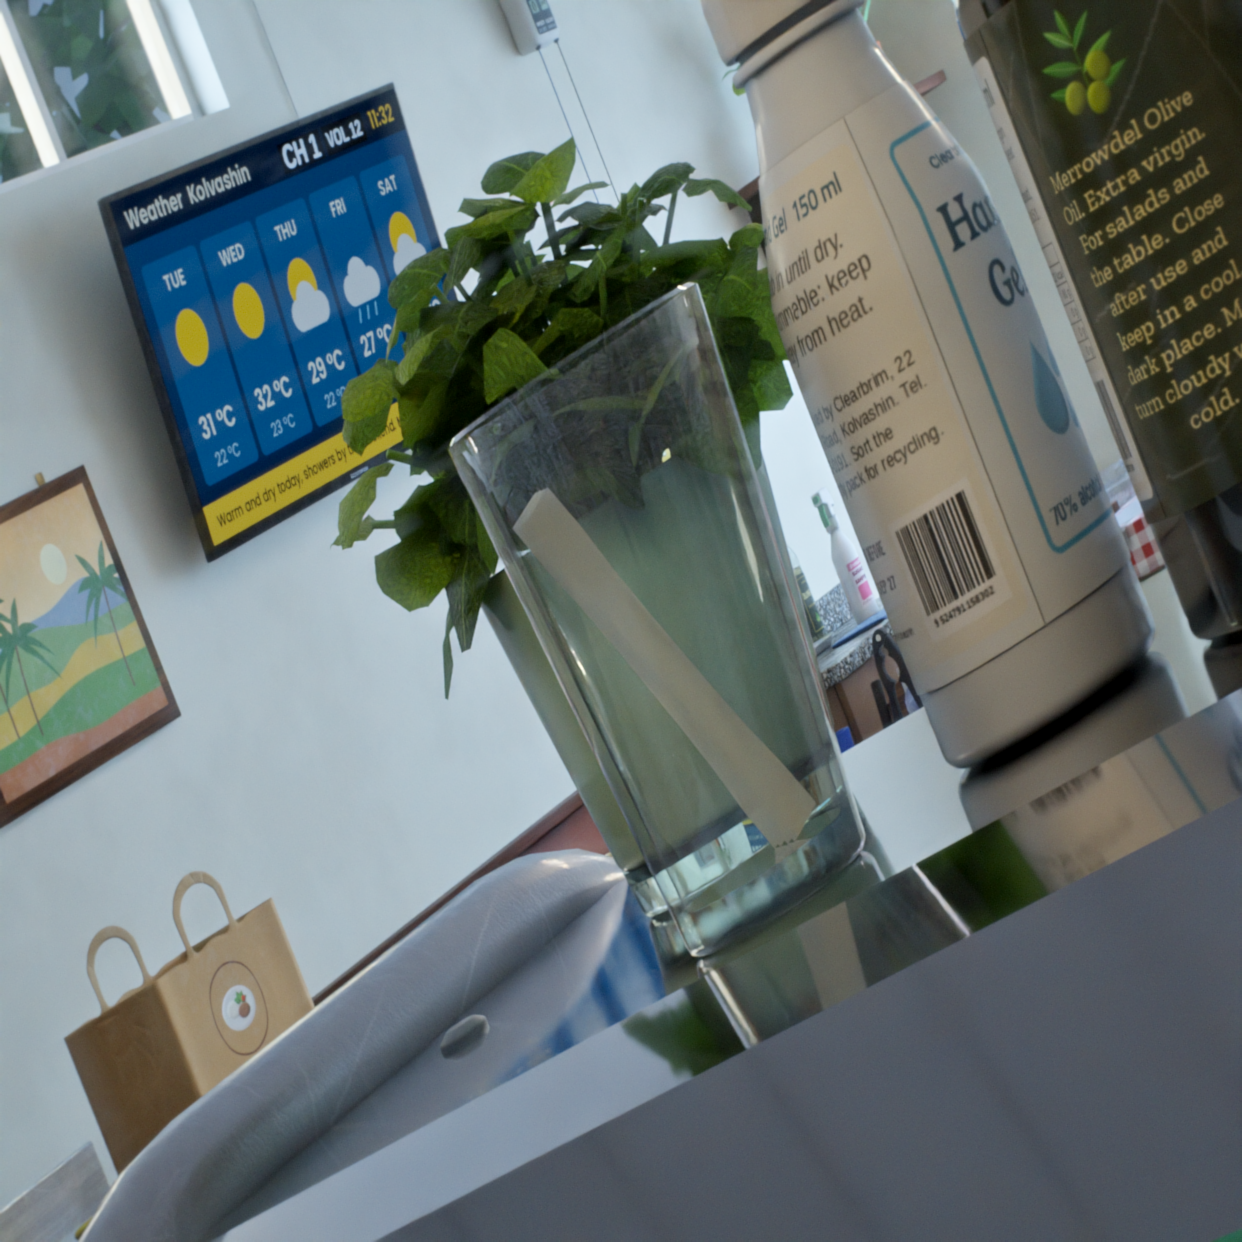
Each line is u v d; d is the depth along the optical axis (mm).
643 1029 646
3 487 5711
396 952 851
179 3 6497
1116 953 546
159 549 5971
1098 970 548
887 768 775
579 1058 659
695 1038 622
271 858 5966
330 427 6298
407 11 7047
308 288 6325
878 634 5944
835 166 667
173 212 6046
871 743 844
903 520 669
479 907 873
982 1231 554
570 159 754
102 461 5921
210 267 6102
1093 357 638
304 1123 789
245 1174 769
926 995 573
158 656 5860
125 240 5925
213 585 6055
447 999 843
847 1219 575
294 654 6174
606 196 7439
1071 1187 543
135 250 5941
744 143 7974
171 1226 750
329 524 6360
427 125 6984
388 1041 821
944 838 620
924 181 665
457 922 865
